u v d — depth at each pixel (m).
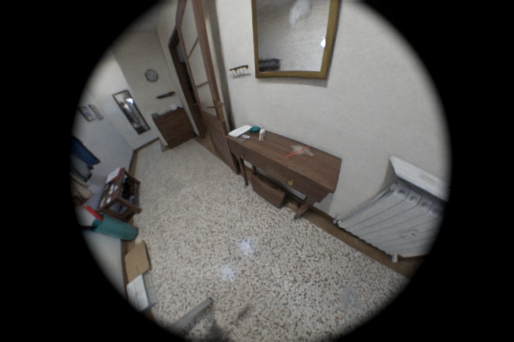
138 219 0.941
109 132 1.417
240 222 1.024
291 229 0.945
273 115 0.742
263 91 0.666
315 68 0.377
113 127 1.653
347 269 0.592
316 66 0.368
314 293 0.513
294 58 0.401
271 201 1.115
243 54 0.558
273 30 0.353
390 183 0.405
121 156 1.577
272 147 0.669
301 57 0.379
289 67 0.446
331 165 0.522
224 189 1.352
